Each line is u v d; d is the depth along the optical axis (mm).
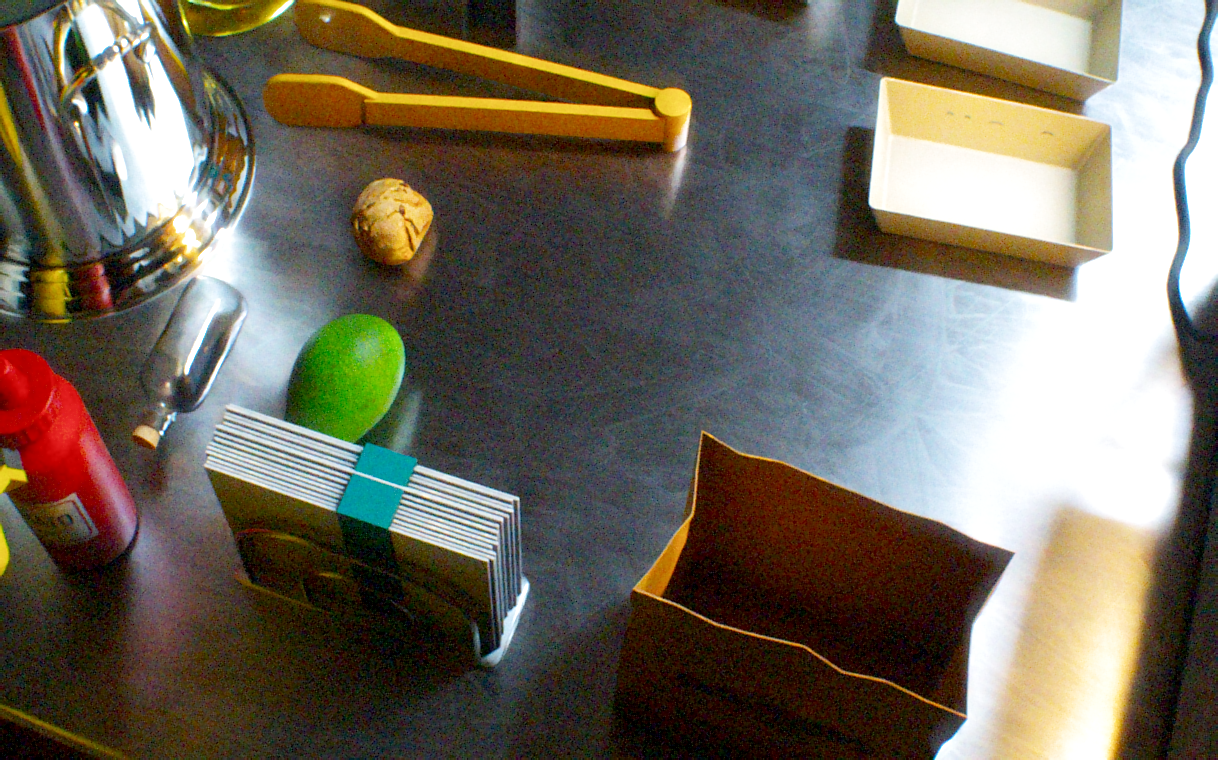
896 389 892
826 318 913
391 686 796
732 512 747
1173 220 960
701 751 787
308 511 718
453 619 782
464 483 716
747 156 967
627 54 1002
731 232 939
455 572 723
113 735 775
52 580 814
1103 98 1005
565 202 944
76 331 889
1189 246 945
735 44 1010
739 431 875
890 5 1034
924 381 895
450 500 716
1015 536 850
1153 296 931
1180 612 831
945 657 786
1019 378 899
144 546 827
